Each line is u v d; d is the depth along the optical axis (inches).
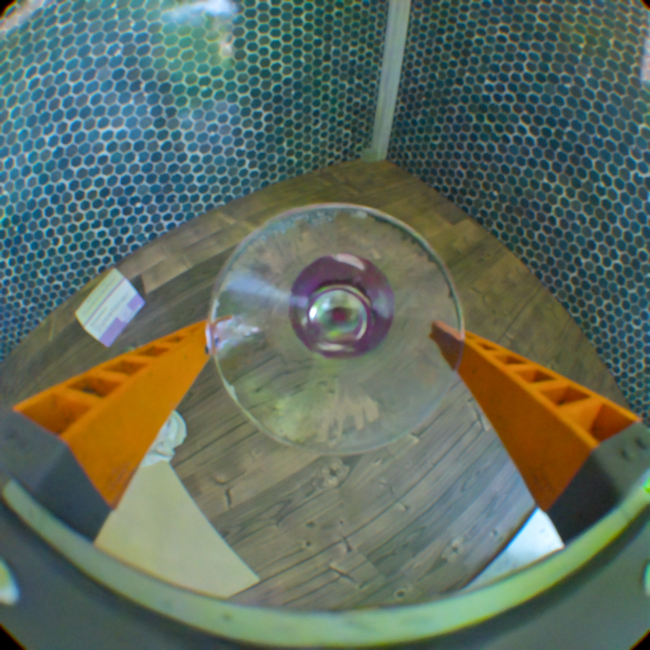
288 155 25.06
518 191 19.20
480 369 2.76
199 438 14.12
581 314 18.53
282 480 13.28
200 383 15.89
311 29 13.69
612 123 7.08
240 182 24.34
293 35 13.67
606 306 15.45
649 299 10.55
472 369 2.95
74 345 16.33
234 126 18.99
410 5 12.31
